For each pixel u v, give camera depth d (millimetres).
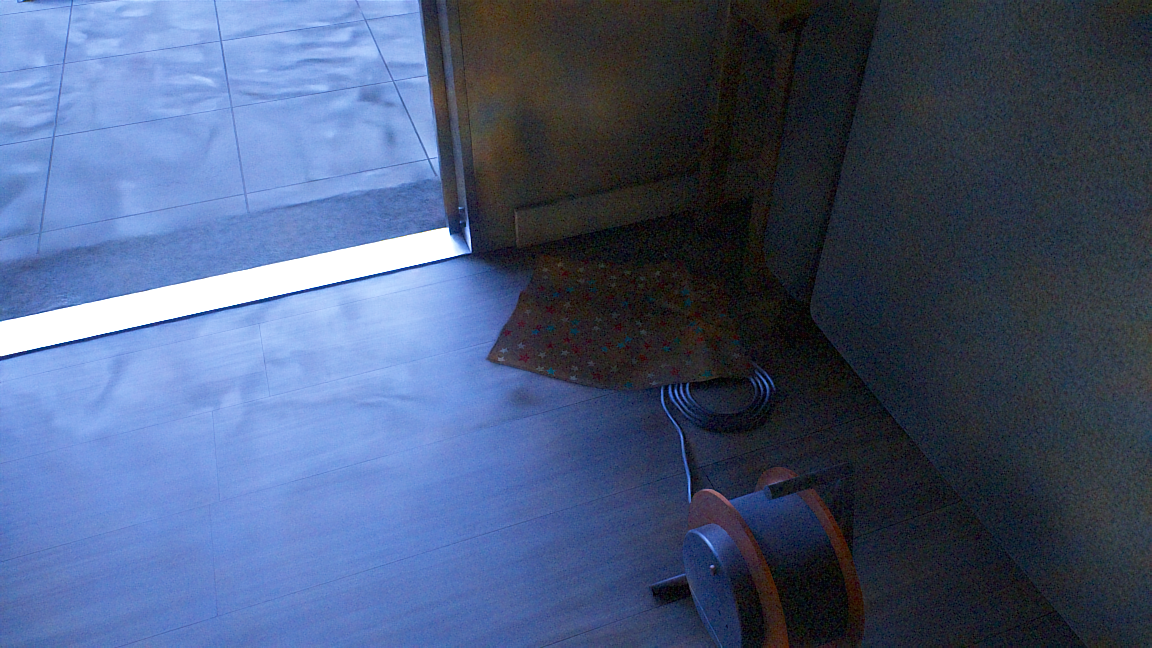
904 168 1055
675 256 1721
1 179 1917
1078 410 884
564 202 1703
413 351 1522
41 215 1818
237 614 1155
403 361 1504
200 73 2287
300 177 1925
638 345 1531
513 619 1151
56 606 1163
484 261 1708
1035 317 913
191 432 1386
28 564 1210
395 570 1204
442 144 1627
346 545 1233
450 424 1399
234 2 2625
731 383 1468
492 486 1310
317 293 1636
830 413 1419
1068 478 915
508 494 1299
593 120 1623
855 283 1211
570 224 1744
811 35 1169
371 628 1141
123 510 1276
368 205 1847
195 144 2026
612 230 1784
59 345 1531
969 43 908
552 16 1462
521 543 1237
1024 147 867
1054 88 819
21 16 2547
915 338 1106
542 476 1324
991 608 1164
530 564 1212
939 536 1247
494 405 1430
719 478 1322
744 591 948
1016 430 970
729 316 1592
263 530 1251
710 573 997
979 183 941
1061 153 827
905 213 1072
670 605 1166
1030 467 962
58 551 1225
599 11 1486
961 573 1203
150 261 1706
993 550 1230
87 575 1197
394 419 1407
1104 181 793
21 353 1514
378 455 1352
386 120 2110
